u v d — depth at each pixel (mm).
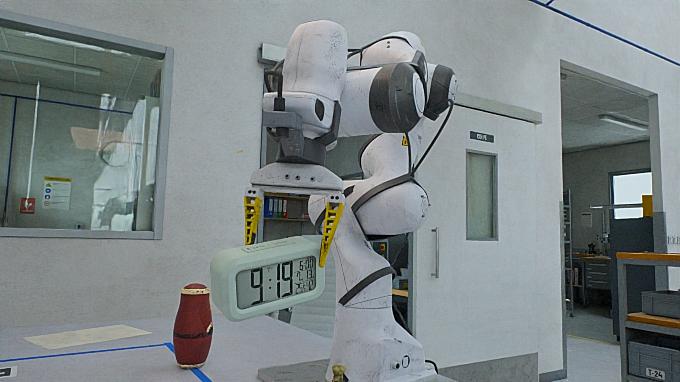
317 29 608
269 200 7059
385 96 619
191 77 2419
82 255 2105
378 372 814
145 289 2231
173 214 2323
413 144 991
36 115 5844
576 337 5526
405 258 5144
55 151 5922
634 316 2390
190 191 2374
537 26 3981
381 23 3099
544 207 3851
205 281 2380
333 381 588
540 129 3899
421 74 684
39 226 5775
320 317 2759
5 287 1952
